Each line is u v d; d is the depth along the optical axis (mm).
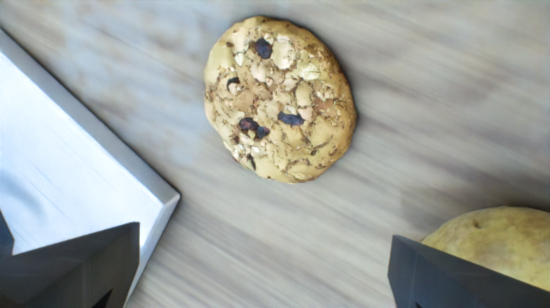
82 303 108
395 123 259
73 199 390
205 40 296
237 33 267
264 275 346
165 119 336
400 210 276
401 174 268
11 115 388
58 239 423
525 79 222
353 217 293
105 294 123
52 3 345
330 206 298
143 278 416
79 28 342
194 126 326
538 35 213
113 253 123
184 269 386
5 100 384
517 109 228
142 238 367
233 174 325
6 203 441
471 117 239
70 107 362
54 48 362
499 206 249
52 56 366
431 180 261
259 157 289
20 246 458
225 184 332
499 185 245
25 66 368
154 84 329
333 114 257
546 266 201
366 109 263
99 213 381
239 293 366
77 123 356
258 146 284
